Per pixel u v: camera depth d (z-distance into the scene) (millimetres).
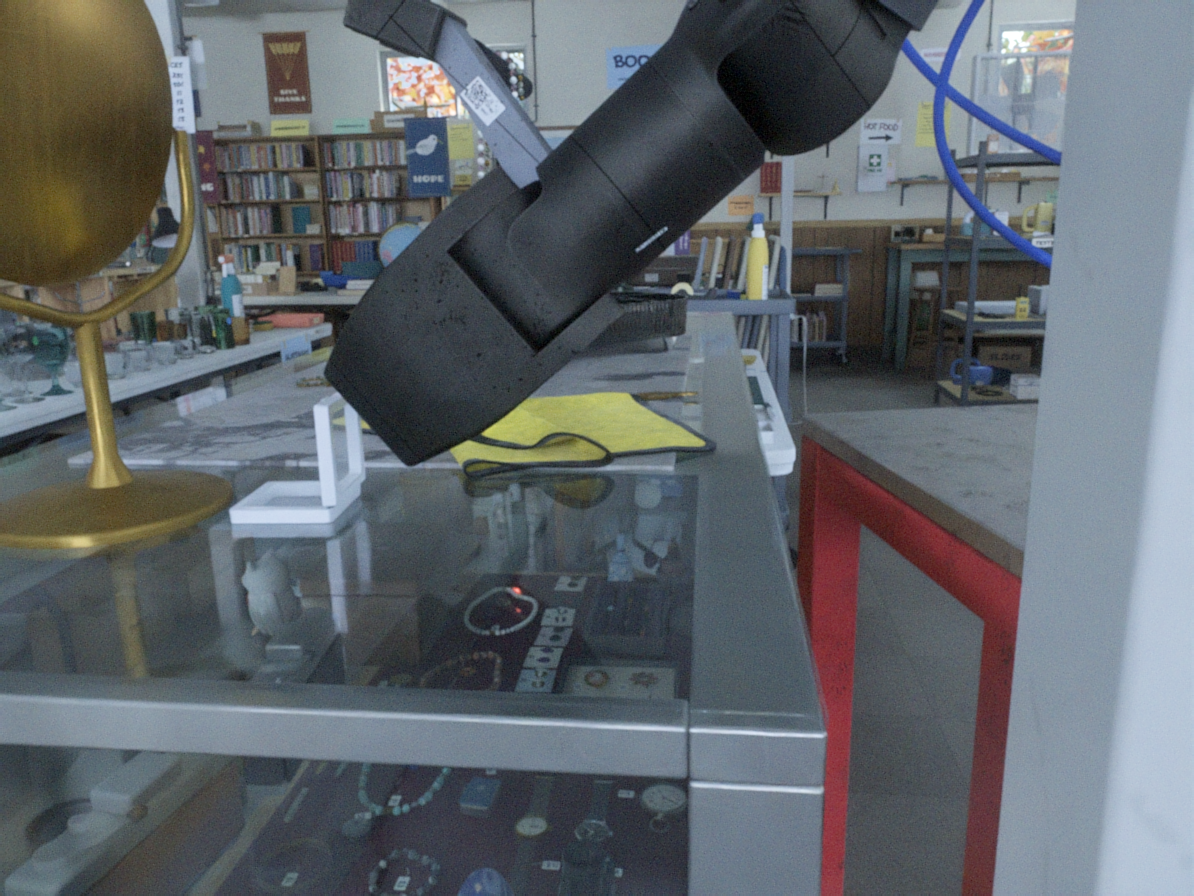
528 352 395
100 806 471
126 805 466
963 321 4910
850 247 7220
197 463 581
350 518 1016
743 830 289
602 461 551
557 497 2608
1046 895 209
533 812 933
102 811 473
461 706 297
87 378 469
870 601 2735
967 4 6732
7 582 547
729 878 293
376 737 296
